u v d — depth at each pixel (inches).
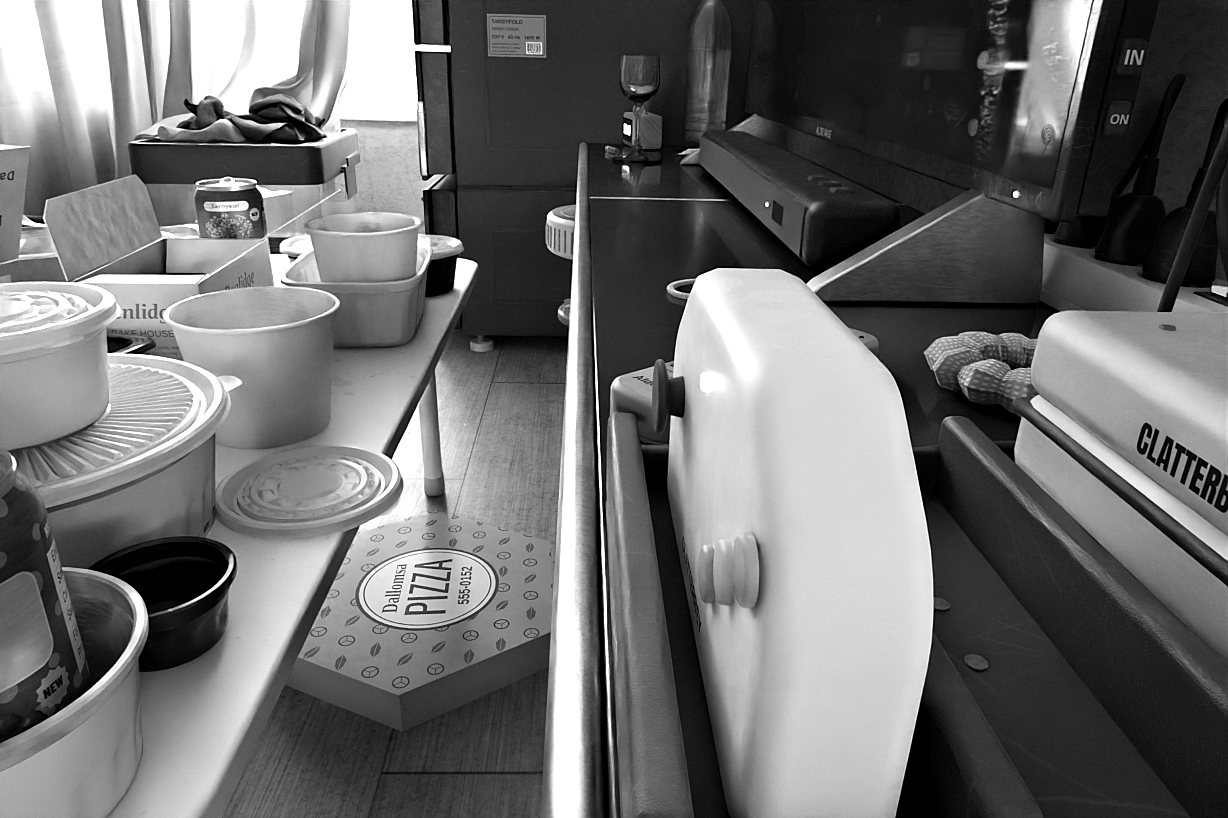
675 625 8.63
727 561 6.02
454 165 63.10
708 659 7.17
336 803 26.76
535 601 34.01
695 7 58.31
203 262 32.06
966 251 21.63
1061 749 7.18
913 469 5.50
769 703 5.35
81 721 10.38
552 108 60.57
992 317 21.25
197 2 77.87
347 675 29.69
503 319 66.54
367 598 33.87
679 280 23.93
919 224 21.66
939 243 21.52
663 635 6.78
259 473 20.35
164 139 67.29
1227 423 8.33
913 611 5.15
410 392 26.02
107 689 10.54
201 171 64.81
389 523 39.33
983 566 9.79
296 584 16.54
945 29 23.39
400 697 28.93
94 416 16.28
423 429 43.59
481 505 44.70
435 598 33.99
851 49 31.66
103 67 78.91
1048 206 18.15
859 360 5.97
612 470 9.58
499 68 59.42
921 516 5.34
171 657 14.03
